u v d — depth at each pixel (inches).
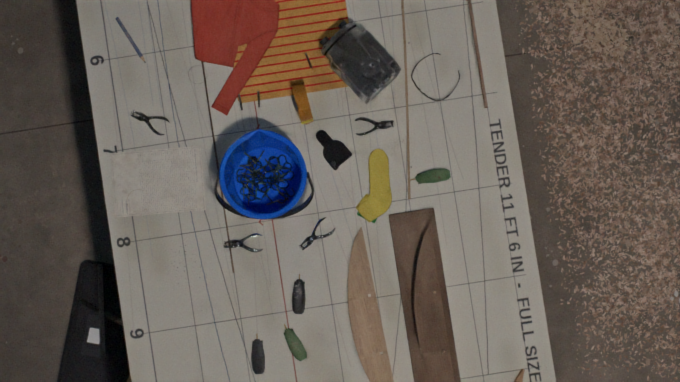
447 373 231.69
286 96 237.59
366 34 232.90
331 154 235.97
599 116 268.76
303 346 234.60
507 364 235.50
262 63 237.60
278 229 236.63
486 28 237.95
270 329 235.92
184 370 235.68
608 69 269.14
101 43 238.11
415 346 235.01
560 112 268.84
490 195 236.74
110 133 237.44
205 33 237.41
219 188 236.97
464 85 237.55
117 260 236.52
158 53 237.99
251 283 236.26
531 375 235.41
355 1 238.24
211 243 236.58
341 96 237.56
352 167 237.03
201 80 237.77
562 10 269.68
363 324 235.13
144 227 236.74
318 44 237.70
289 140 226.86
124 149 237.32
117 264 236.49
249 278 236.30
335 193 236.85
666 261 267.53
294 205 226.46
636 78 269.05
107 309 267.51
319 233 236.58
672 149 268.45
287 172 235.28
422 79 237.63
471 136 237.18
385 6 238.18
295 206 236.79
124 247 236.61
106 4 238.39
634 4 269.63
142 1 238.39
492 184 236.81
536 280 236.09
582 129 268.67
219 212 236.79
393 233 235.83
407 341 235.74
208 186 236.99
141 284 236.33
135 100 237.67
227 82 237.50
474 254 236.32
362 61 231.58
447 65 237.71
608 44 269.35
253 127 237.39
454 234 236.48
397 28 238.02
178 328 235.98
